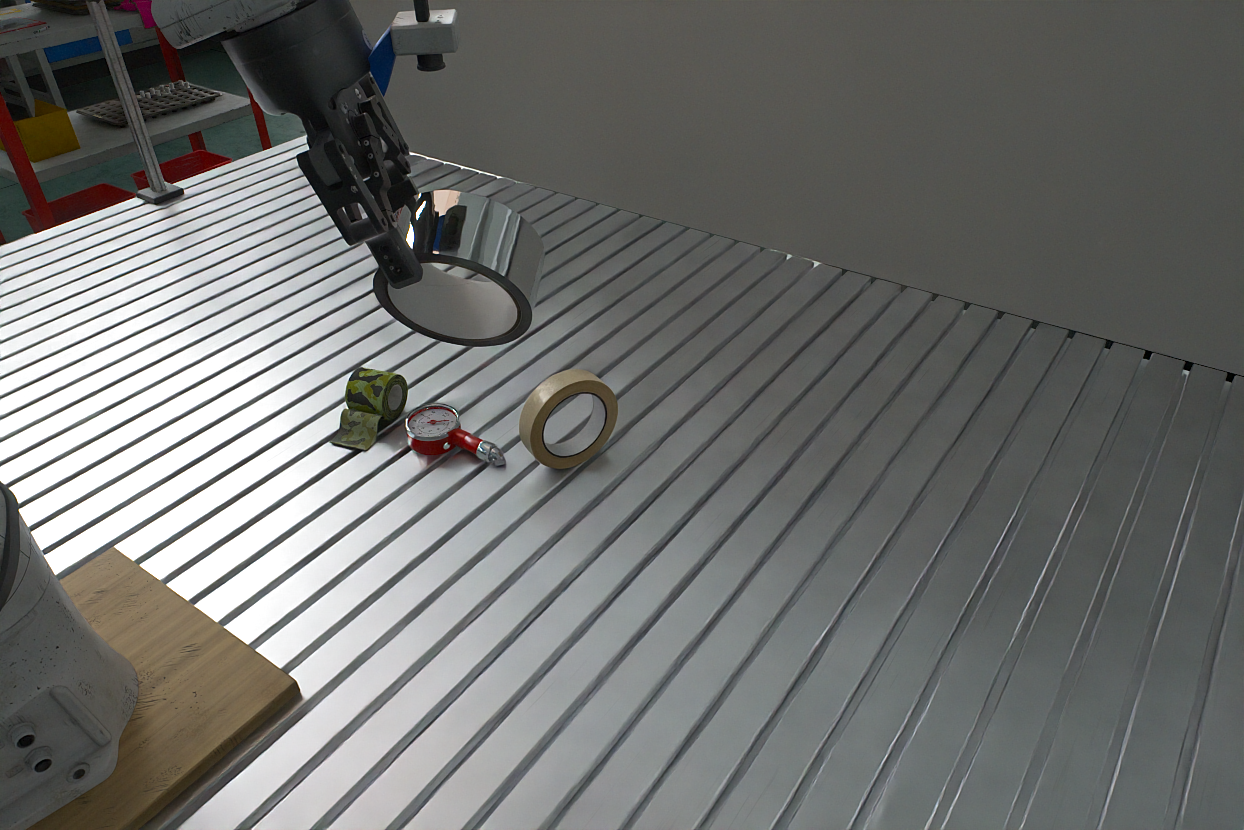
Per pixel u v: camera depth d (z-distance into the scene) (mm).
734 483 966
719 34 1283
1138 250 1101
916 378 1116
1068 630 796
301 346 1215
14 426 1084
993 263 1215
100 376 1168
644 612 825
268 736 731
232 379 1154
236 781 699
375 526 926
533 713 741
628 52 1387
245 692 747
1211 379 1098
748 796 678
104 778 685
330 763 709
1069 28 1027
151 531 929
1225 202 1022
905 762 697
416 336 1228
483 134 1656
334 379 1155
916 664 771
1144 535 888
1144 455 986
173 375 1172
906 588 840
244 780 699
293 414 1089
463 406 1094
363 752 716
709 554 894
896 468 979
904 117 1188
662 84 1379
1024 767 691
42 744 664
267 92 507
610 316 1258
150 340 1238
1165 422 1052
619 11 1360
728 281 1332
